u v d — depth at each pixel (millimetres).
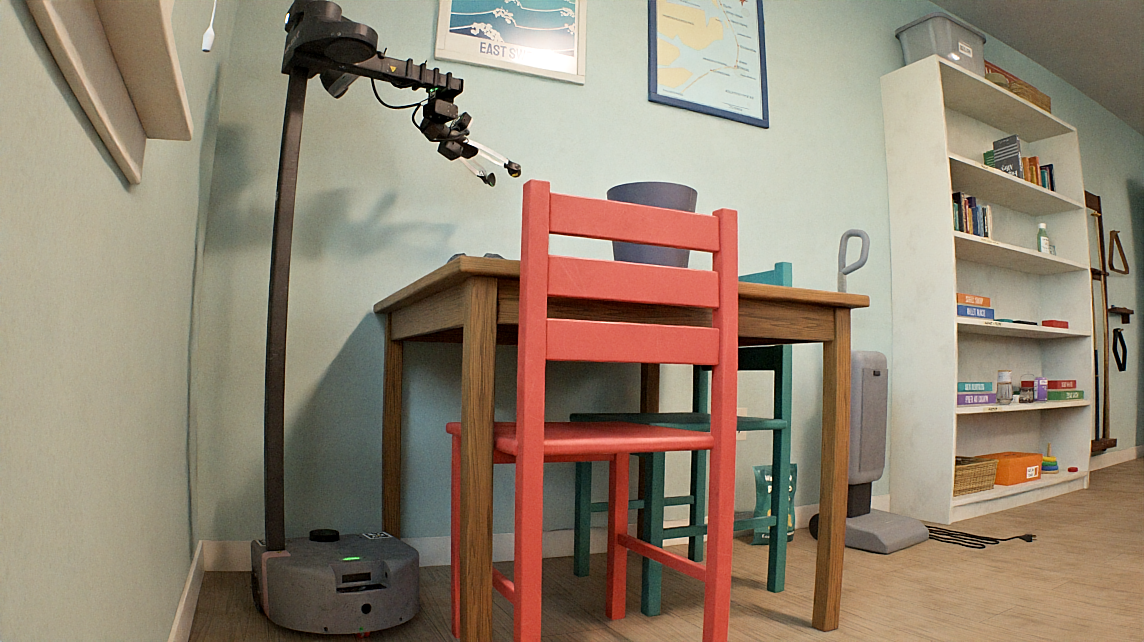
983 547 2046
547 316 1190
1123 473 3336
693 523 2068
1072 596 1448
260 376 1784
